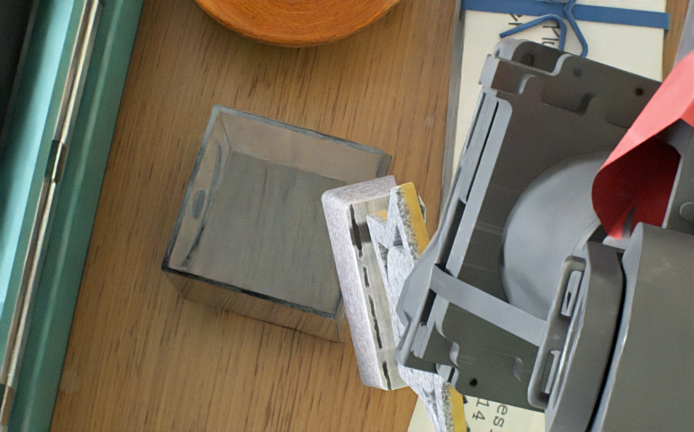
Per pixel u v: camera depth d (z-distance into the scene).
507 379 0.505
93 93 0.768
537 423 0.809
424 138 0.838
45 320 0.748
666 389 0.322
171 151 0.840
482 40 0.829
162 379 0.818
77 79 0.753
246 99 0.844
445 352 0.498
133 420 0.815
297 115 0.842
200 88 0.846
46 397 0.767
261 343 0.820
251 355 0.819
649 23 0.827
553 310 0.364
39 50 0.719
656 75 0.823
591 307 0.337
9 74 0.721
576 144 0.489
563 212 0.461
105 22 0.774
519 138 0.484
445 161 0.834
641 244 0.337
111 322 0.824
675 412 0.321
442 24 0.849
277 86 0.845
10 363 0.728
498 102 0.498
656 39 0.827
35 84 0.711
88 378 0.819
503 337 0.496
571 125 0.487
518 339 0.497
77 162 0.761
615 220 0.425
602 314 0.337
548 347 0.365
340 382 0.816
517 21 0.830
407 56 0.846
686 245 0.339
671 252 0.335
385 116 0.841
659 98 0.397
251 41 0.850
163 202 0.835
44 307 0.749
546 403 0.367
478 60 0.827
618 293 0.341
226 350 0.820
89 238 0.801
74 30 0.695
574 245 0.446
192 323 0.823
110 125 0.802
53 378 0.775
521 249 0.475
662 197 0.425
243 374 0.818
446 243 0.511
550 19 0.827
